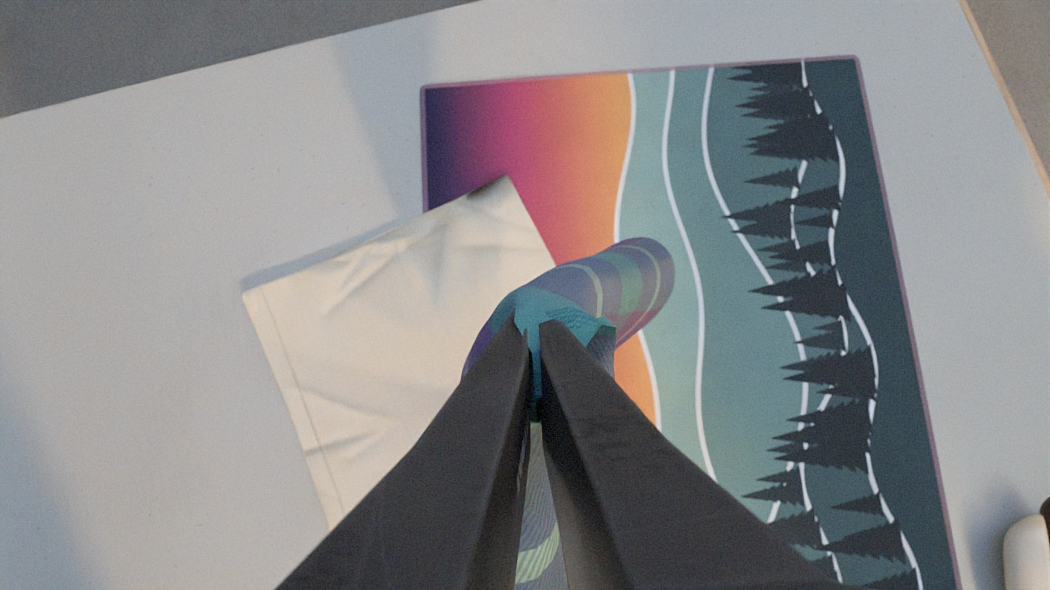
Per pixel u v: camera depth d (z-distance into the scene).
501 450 0.075
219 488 0.441
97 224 0.485
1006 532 0.424
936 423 0.440
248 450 0.446
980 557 0.421
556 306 0.108
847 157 0.482
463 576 0.059
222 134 0.499
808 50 0.504
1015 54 1.494
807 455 0.436
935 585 0.416
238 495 0.440
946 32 0.506
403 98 0.503
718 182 0.480
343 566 0.060
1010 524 0.425
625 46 0.508
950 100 0.493
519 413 0.089
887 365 0.448
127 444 0.449
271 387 0.455
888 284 0.460
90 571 0.430
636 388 0.448
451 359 0.450
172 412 0.453
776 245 0.468
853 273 0.463
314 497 0.438
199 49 1.541
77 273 0.477
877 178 0.478
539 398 0.098
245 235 0.481
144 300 0.471
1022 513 0.426
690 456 0.437
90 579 0.429
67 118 0.505
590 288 0.144
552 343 0.097
